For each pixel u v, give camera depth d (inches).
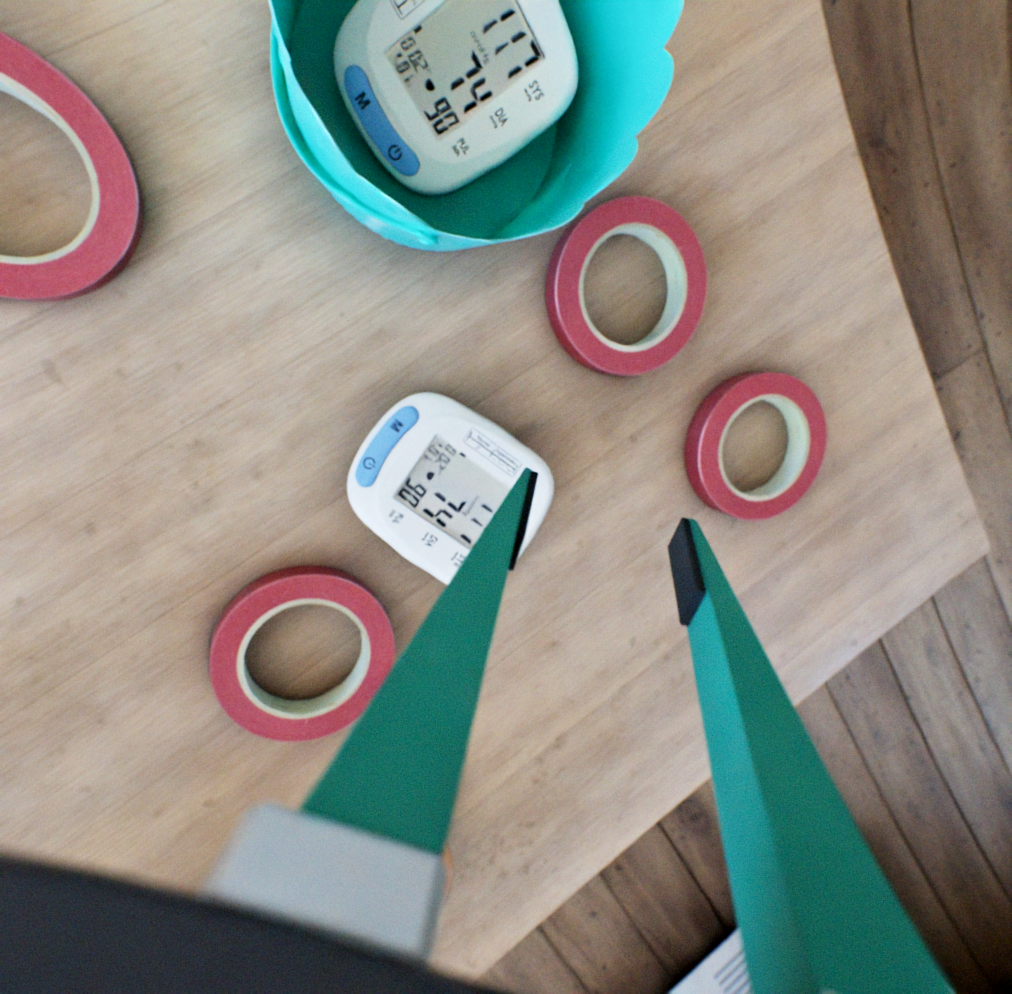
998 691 72.82
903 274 58.48
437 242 13.14
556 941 60.95
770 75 19.03
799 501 22.36
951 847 75.11
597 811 22.25
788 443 21.72
